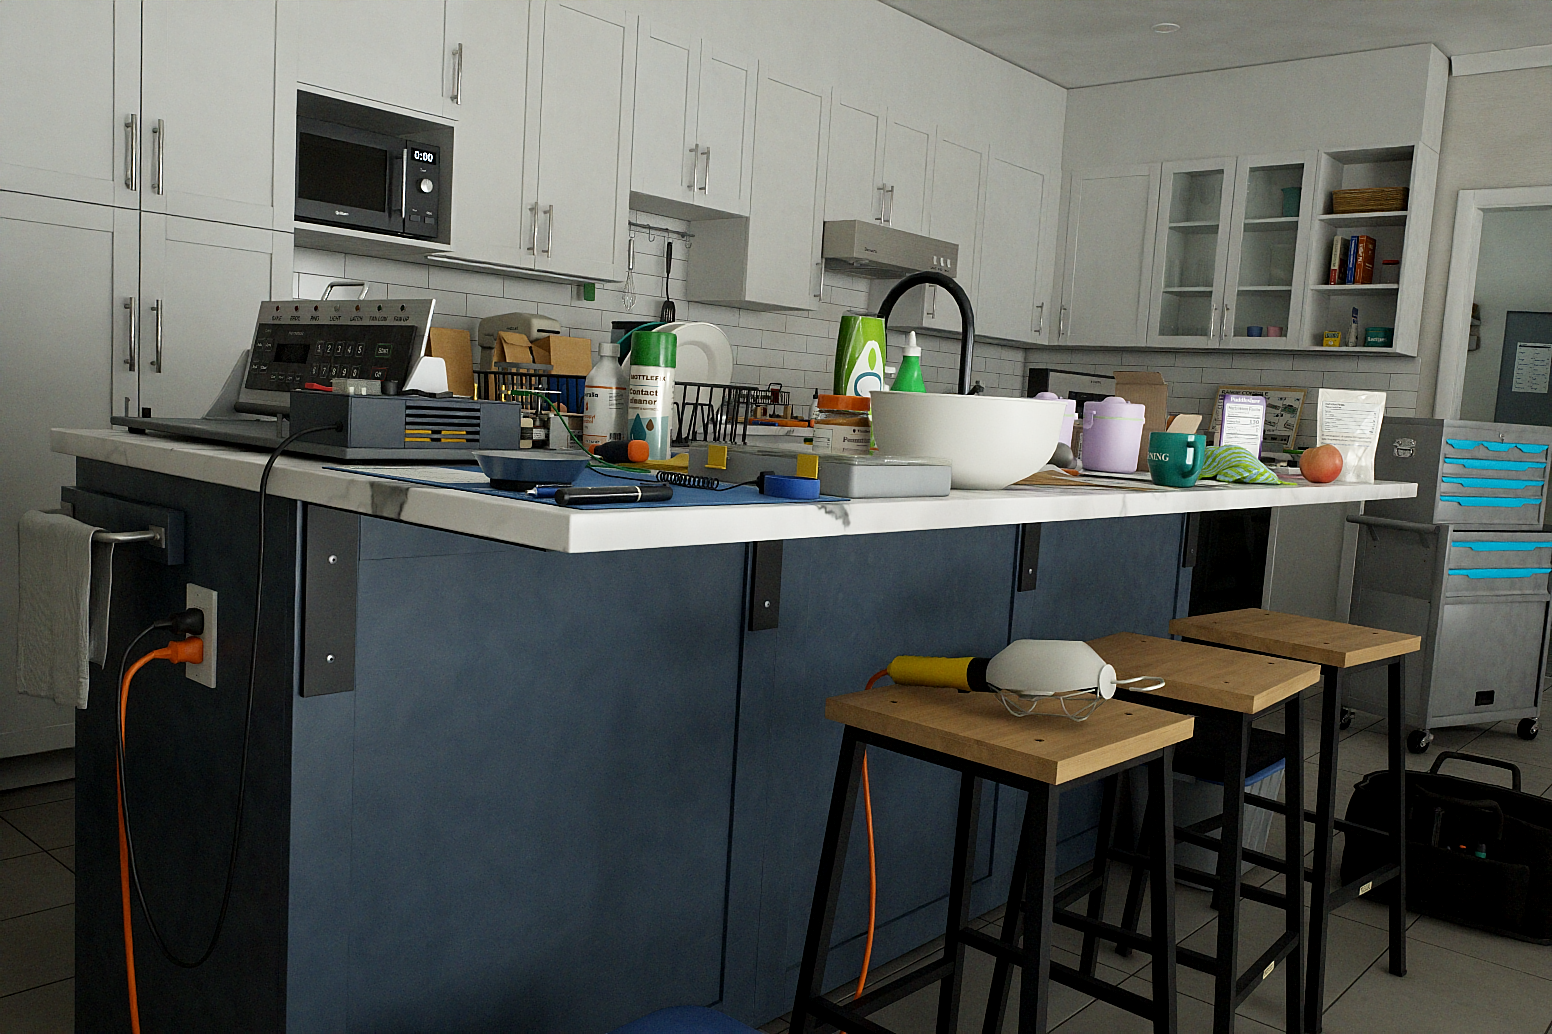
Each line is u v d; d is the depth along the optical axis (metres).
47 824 2.725
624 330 4.279
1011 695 1.627
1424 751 4.073
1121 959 2.377
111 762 1.687
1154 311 6.281
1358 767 3.854
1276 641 2.186
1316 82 5.748
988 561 2.420
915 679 1.605
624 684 1.730
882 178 5.452
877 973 2.255
